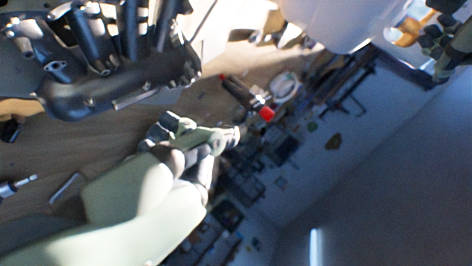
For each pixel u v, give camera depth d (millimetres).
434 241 1616
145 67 260
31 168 327
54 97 218
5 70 212
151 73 265
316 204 4636
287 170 5075
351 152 4500
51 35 188
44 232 61
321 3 372
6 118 247
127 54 248
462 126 2456
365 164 4117
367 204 2894
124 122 416
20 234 59
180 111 552
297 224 4613
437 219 1753
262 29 558
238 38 503
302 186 4949
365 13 340
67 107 224
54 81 219
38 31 174
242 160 5478
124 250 70
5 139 247
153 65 265
